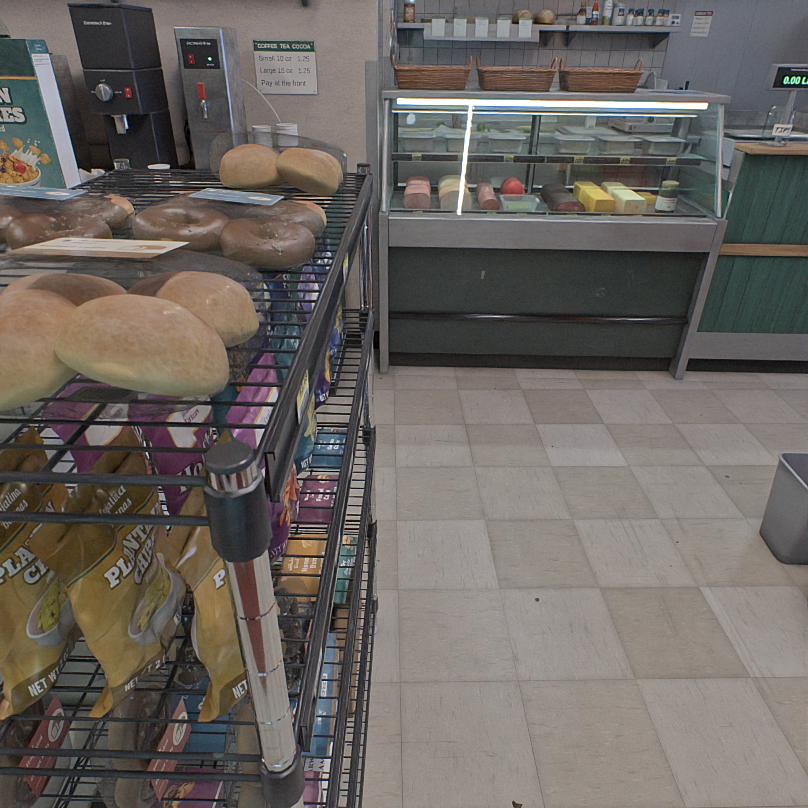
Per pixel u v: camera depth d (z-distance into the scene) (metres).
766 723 1.448
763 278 2.735
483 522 2.051
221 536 0.304
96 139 2.723
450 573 1.850
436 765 1.354
